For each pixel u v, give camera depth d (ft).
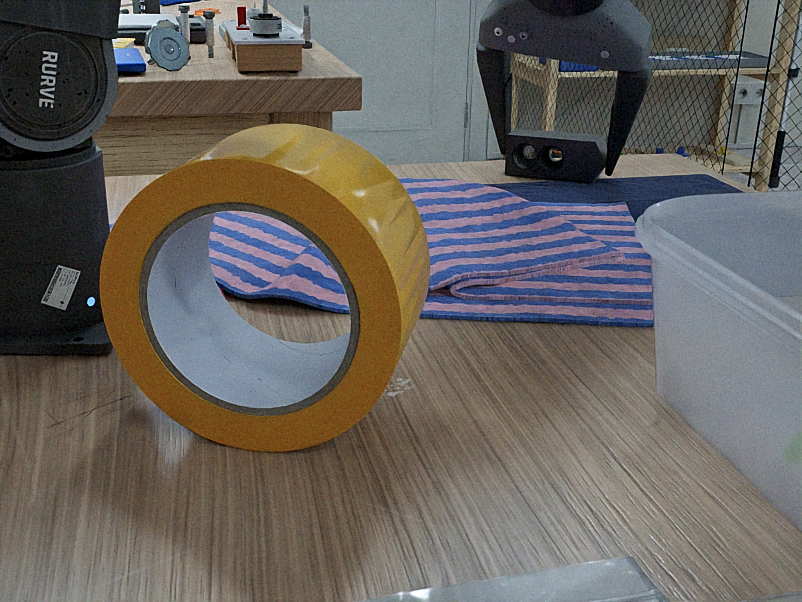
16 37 1.254
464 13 11.054
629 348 1.503
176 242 1.174
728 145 12.537
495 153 11.762
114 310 1.157
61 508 1.073
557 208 2.140
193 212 1.089
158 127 2.672
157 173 2.719
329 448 1.205
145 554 1.000
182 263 1.234
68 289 1.439
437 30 11.037
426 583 0.967
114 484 1.120
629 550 1.025
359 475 1.149
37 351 1.427
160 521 1.054
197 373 1.195
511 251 1.815
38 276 1.413
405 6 10.856
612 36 2.063
